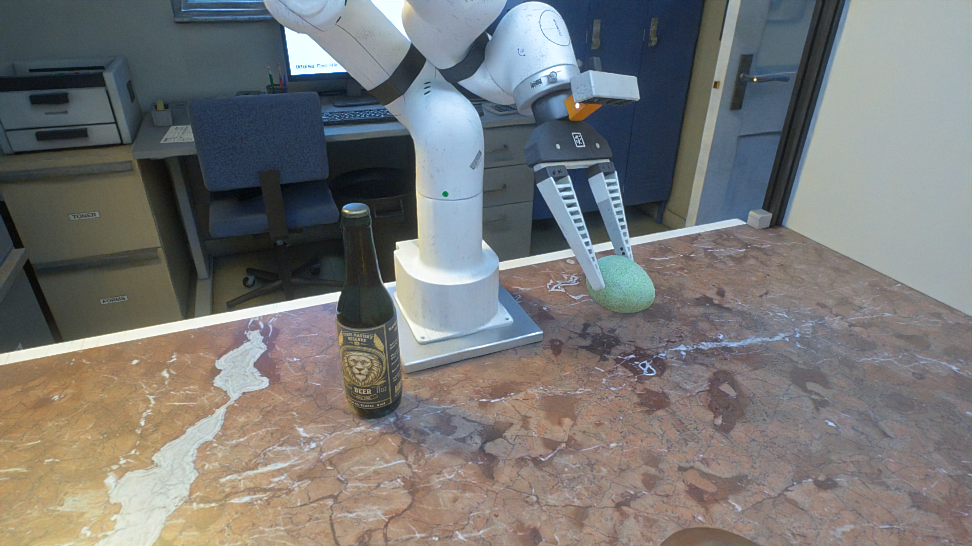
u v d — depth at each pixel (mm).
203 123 1804
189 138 1979
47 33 2200
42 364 692
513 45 618
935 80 807
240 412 626
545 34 608
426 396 653
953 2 771
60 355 707
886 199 898
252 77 2529
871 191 918
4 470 552
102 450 576
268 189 1958
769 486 550
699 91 2824
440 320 719
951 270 831
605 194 653
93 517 509
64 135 1900
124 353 713
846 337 768
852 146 933
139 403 636
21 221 1915
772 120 1745
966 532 510
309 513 515
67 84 1873
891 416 637
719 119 1656
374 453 578
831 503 534
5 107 1830
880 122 886
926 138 830
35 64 2054
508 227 2535
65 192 1925
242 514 514
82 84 1888
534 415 629
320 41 676
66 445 581
